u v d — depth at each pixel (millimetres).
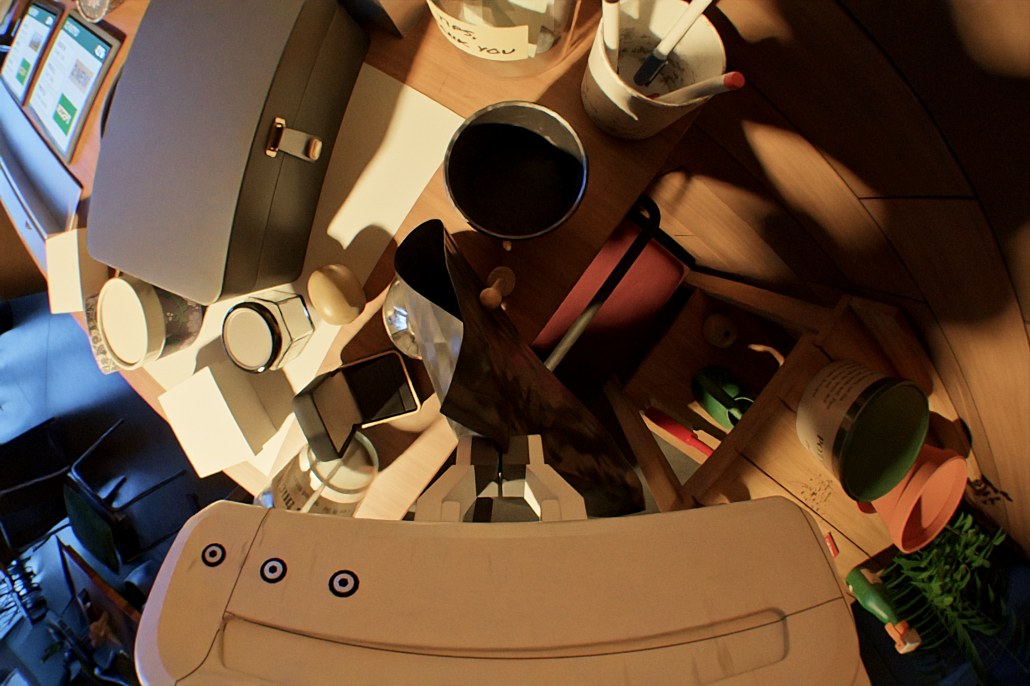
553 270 330
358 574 94
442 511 122
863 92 173
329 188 317
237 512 105
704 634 80
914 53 112
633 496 220
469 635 82
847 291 453
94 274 317
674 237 967
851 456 362
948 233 198
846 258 386
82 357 1358
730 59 251
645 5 200
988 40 61
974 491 498
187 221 214
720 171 459
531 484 143
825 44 164
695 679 70
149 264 222
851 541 546
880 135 192
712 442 1060
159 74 187
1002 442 291
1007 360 208
